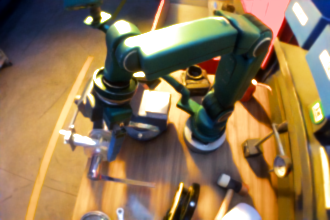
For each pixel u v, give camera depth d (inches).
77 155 58.84
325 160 11.74
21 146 59.38
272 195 21.10
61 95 70.88
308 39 11.19
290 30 24.06
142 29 91.64
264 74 33.36
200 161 23.60
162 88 29.24
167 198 21.27
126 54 7.53
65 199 51.40
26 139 60.88
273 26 24.96
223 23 8.25
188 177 22.57
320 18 9.47
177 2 55.01
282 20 21.62
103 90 9.52
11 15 109.87
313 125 13.54
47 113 66.63
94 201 20.80
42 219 47.47
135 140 24.95
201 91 27.39
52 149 59.47
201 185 22.06
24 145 59.65
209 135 21.17
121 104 10.58
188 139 23.17
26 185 52.46
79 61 80.33
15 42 90.80
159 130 25.02
